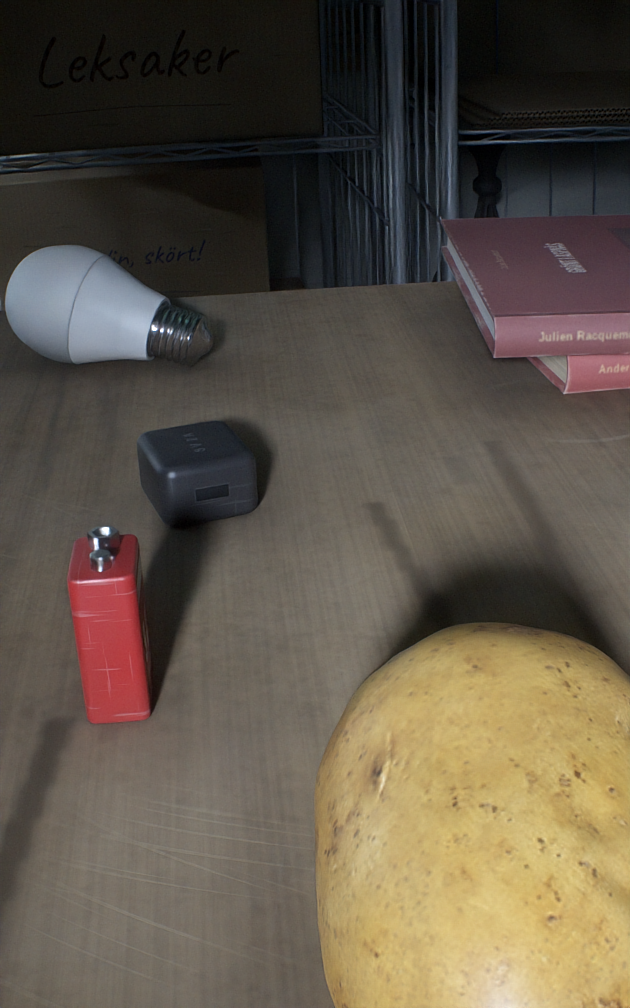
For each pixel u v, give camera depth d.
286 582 0.412
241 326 0.681
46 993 0.251
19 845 0.295
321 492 0.476
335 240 2.551
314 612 0.393
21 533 0.454
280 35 1.608
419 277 2.011
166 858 0.290
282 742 0.331
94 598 0.325
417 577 0.411
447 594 0.400
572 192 2.552
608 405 0.550
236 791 0.312
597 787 0.206
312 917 0.270
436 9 1.671
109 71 1.604
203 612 0.396
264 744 0.330
